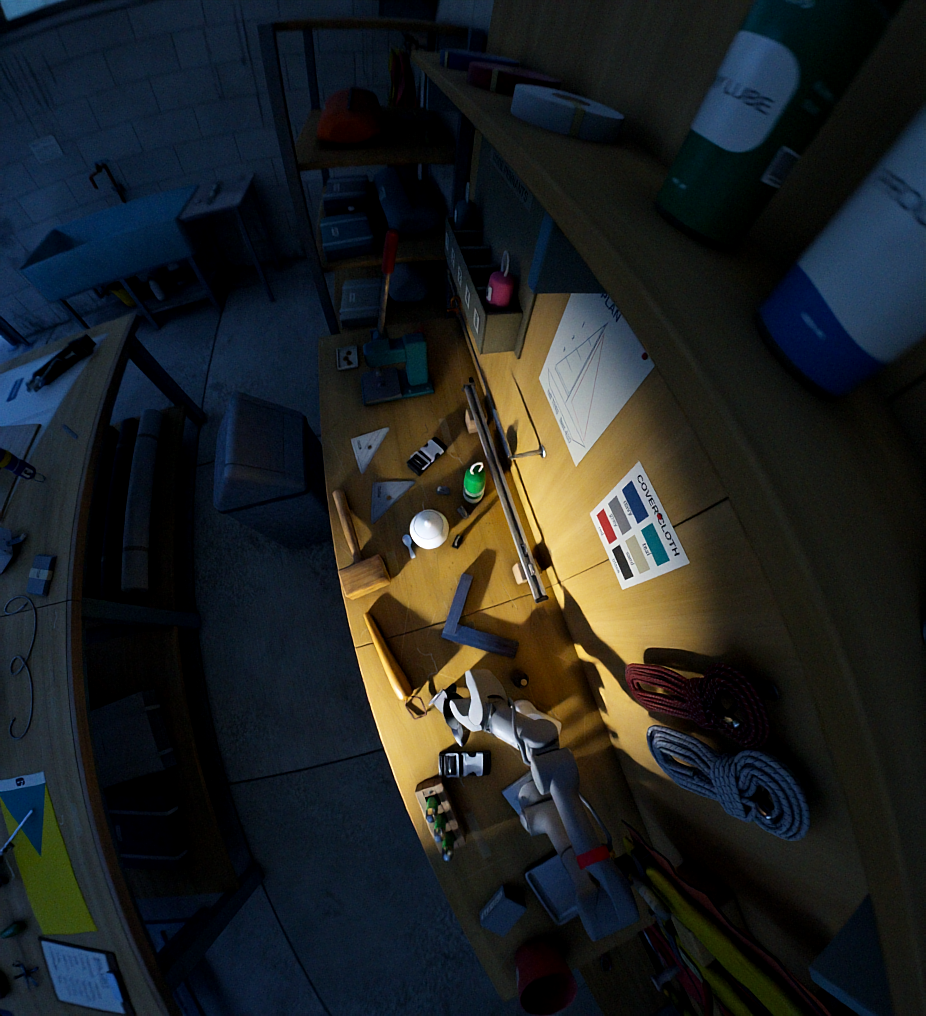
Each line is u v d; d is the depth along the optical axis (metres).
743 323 0.144
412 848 1.077
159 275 1.734
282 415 1.087
